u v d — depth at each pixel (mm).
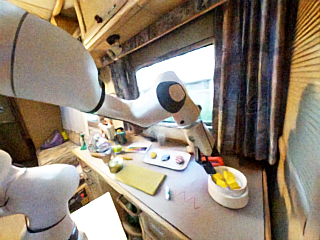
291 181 269
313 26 223
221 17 482
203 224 341
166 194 442
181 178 522
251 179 463
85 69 168
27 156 2782
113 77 1000
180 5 474
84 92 180
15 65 121
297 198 229
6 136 2656
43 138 2320
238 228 320
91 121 1863
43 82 140
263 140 482
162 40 696
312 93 217
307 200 207
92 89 194
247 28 424
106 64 924
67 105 194
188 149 695
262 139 479
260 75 412
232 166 546
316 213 159
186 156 666
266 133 479
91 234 493
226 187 384
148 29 598
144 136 1074
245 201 361
